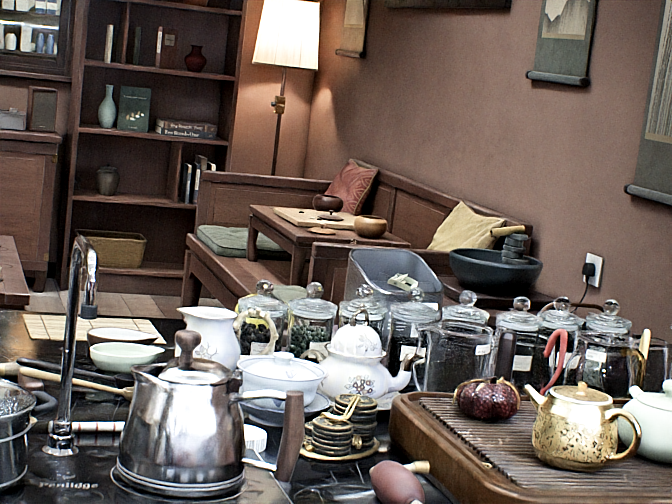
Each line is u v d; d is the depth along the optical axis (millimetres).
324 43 6583
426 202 4928
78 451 1347
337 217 4797
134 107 6283
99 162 6463
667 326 3376
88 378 1678
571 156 3947
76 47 6243
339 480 1396
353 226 4645
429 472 1415
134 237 6556
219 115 6584
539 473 1325
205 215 5665
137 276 6350
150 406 1259
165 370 1272
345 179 5566
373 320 1964
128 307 6050
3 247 4817
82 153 6430
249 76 6622
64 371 1326
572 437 1329
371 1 5901
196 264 5514
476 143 4648
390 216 5271
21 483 1245
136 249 6351
